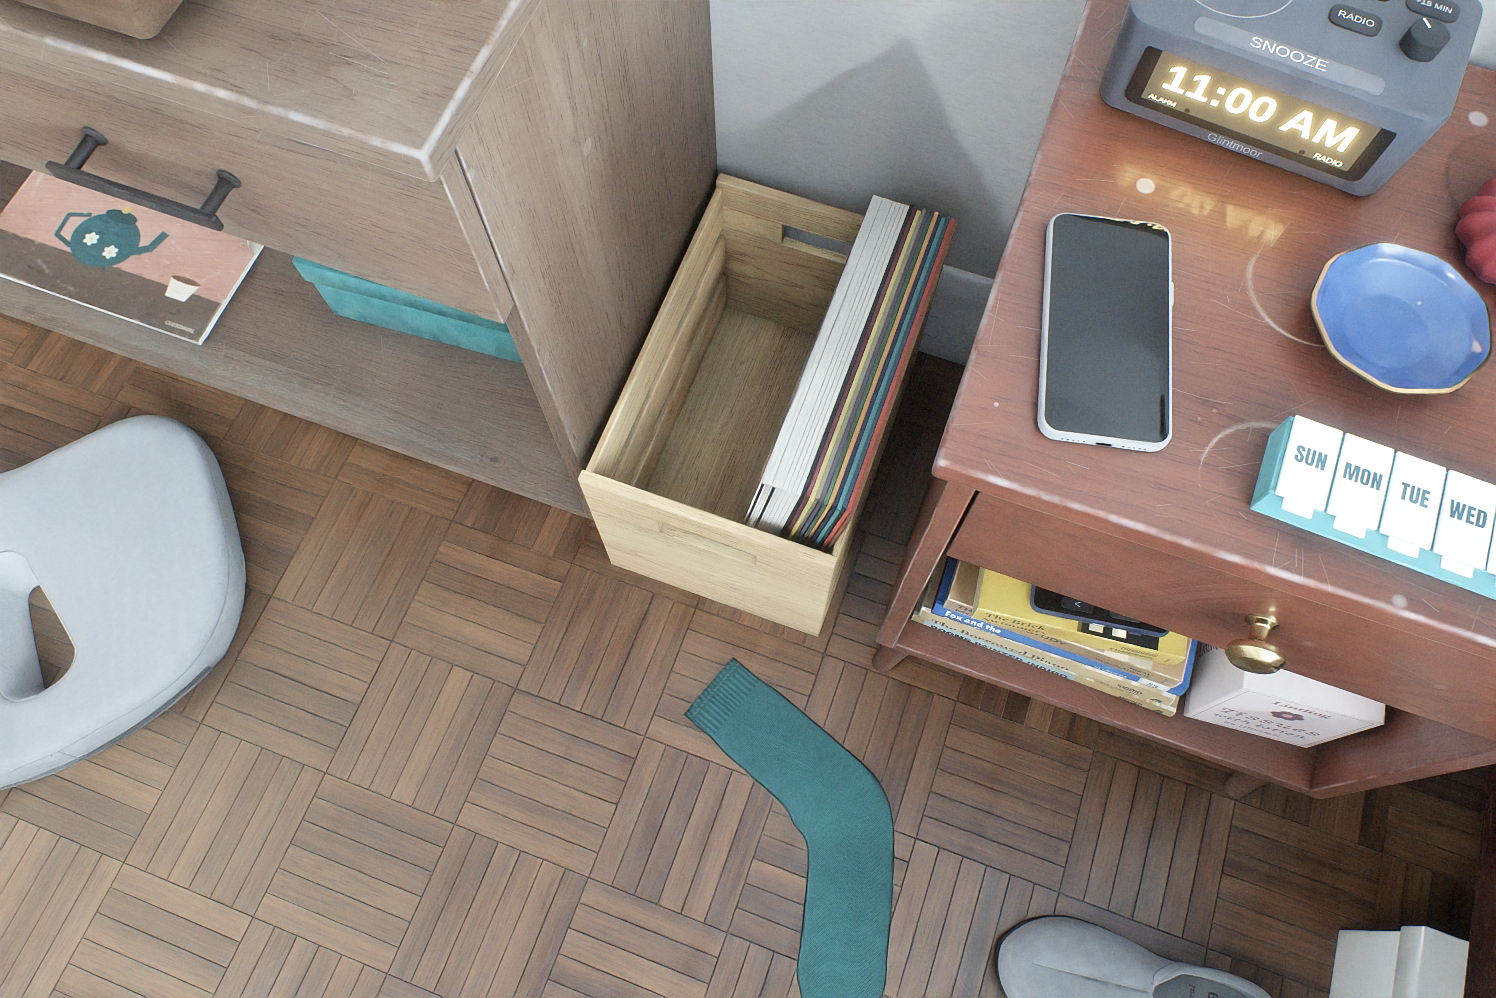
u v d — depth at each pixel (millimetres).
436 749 1124
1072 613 864
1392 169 625
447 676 1154
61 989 1040
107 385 1285
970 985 1039
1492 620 557
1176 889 1071
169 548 1135
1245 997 1019
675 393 1194
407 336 1208
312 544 1209
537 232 725
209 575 1127
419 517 1221
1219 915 1062
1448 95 590
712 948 1052
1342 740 916
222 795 1107
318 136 564
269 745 1126
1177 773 1113
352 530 1216
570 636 1169
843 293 957
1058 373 600
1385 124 597
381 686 1149
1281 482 557
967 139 977
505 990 1038
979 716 1136
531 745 1127
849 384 922
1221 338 619
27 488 1160
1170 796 1105
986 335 621
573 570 1197
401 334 1209
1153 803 1102
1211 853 1084
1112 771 1114
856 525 1169
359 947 1053
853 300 954
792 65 972
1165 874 1076
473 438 1161
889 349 935
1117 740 1126
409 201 617
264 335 1209
